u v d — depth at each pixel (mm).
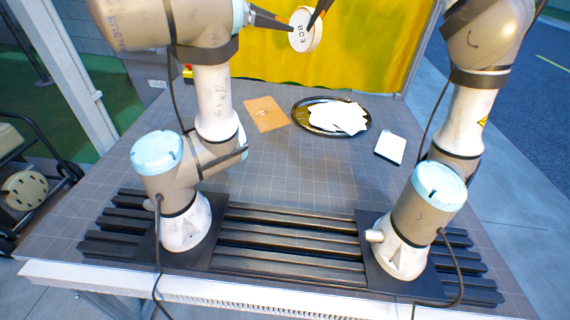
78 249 464
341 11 947
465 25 274
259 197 634
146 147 367
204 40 278
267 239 503
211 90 335
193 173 401
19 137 1249
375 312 458
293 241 505
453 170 399
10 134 1208
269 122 891
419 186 366
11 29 2231
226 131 396
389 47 1010
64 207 567
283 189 661
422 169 379
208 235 493
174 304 1153
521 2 267
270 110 953
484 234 604
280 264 474
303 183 683
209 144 398
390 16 942
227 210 548
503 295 497
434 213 358
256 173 697
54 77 1195
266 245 503
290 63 1108
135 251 457
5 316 1068
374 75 1090
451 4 284
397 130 922
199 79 324
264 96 1037
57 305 1113
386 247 455
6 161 1193
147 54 1274
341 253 498
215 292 462
